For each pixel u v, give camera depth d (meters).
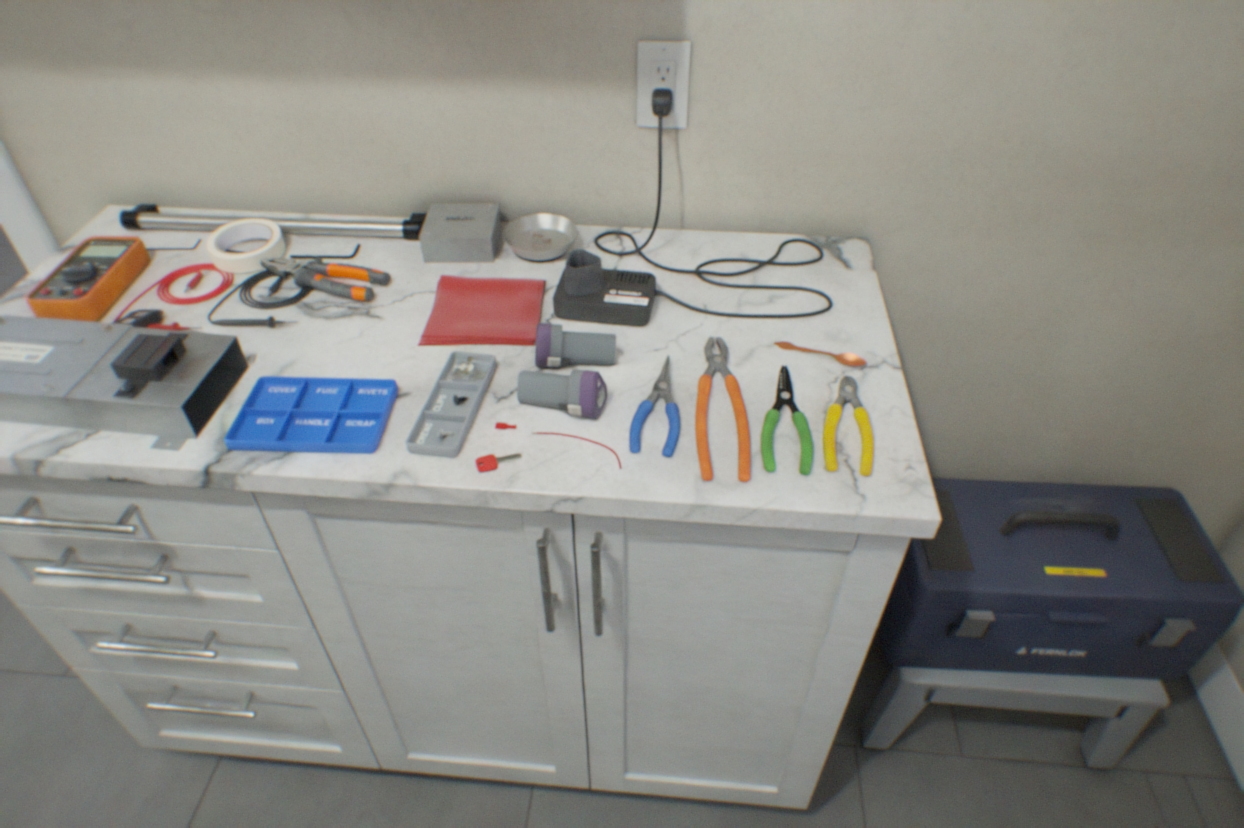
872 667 1.682
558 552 0.952
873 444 0.879
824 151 1.140
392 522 0.958
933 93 1.072
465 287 1.111
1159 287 1.235
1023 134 1.098
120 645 1.133
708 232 1.237
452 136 1.177
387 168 1.222
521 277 1.147
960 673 1.376
